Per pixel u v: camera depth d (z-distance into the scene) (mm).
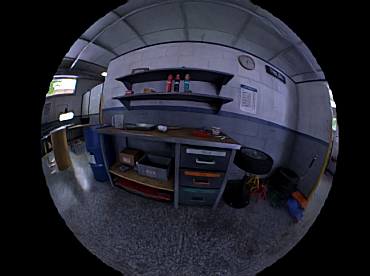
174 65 1077
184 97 1031
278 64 1531
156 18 755
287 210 534
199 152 745
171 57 1041
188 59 1041
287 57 848
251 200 1011
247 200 1016
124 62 1057
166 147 1378
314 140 539
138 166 983
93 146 852
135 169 1094
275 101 1057
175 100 1208
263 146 1264
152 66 1090
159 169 951
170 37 1727
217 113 1162
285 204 646
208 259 298
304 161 775
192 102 1201
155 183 928
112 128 863
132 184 1041
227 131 1259
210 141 698
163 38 1741
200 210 934
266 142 1243
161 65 1083
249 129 1223
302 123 890
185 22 1026
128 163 1168
